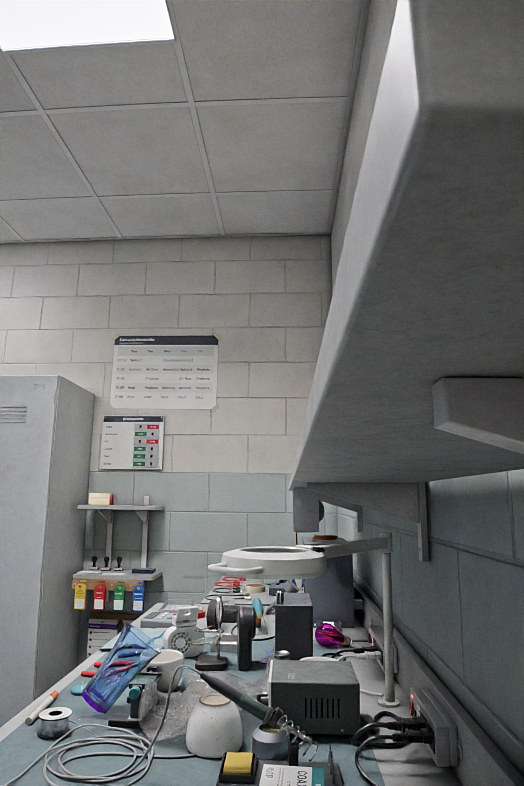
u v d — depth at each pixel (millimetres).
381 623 1271
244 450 2710
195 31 1637
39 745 768
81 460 2618
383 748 781
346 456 378
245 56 1735
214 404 2768
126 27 1611
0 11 1543
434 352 110
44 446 2282
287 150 2223
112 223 2828
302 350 2804
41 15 1562
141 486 2702
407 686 990
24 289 2976
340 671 877
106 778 673
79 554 2579
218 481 2684
